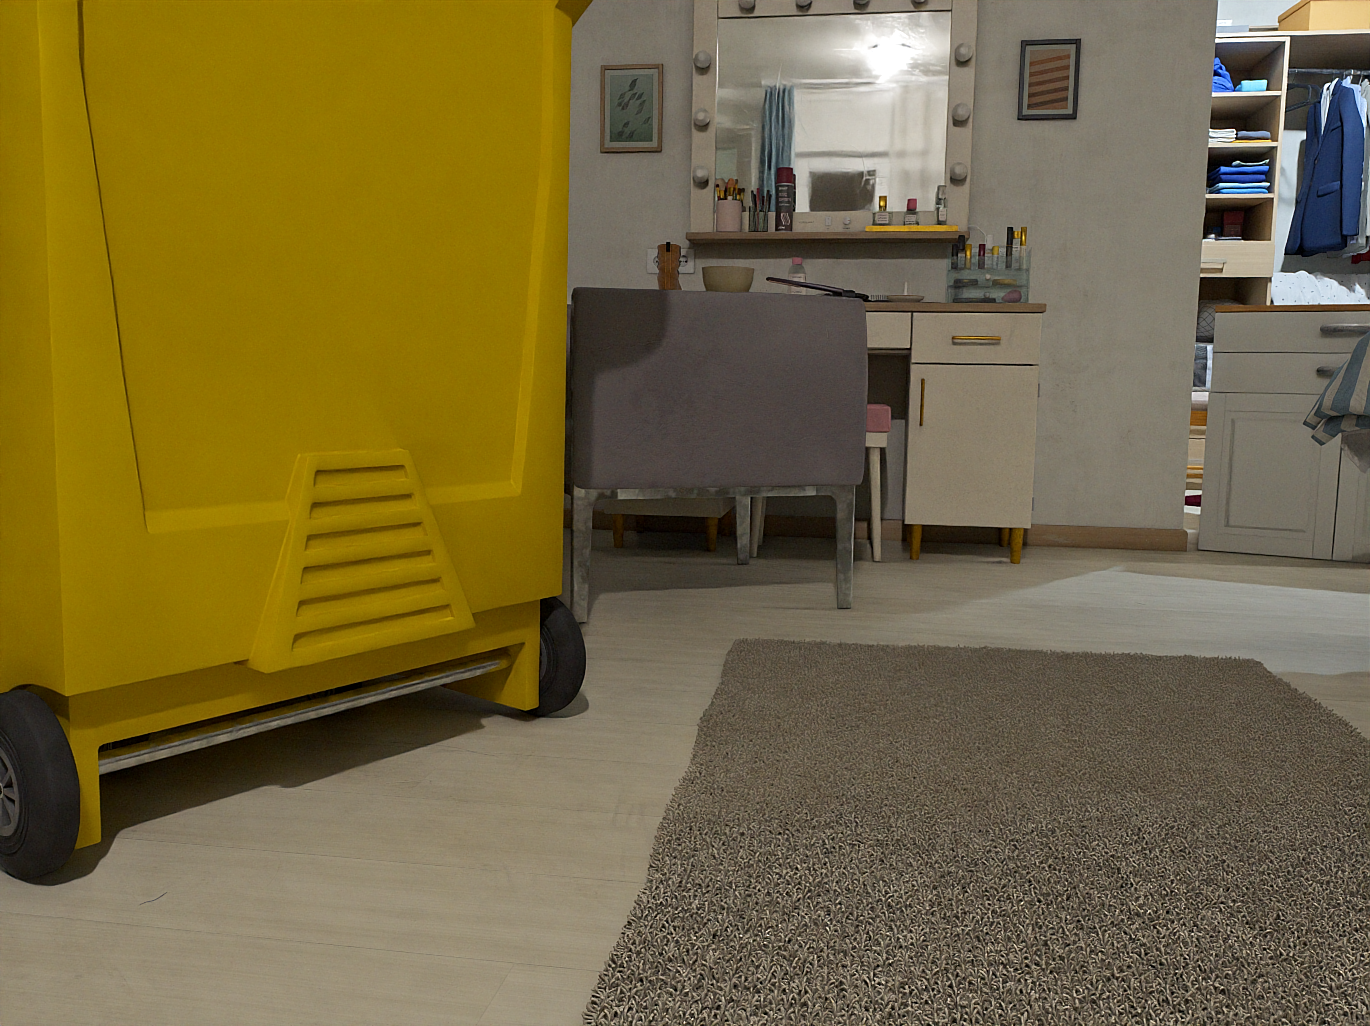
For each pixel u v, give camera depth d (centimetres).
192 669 132.8
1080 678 211.6
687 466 258.4
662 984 103.6
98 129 120.3
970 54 363.1
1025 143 373.0
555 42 167.7
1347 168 557.2
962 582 315.4
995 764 164.9
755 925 116.0
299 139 138.9
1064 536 383.9
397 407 154.6
